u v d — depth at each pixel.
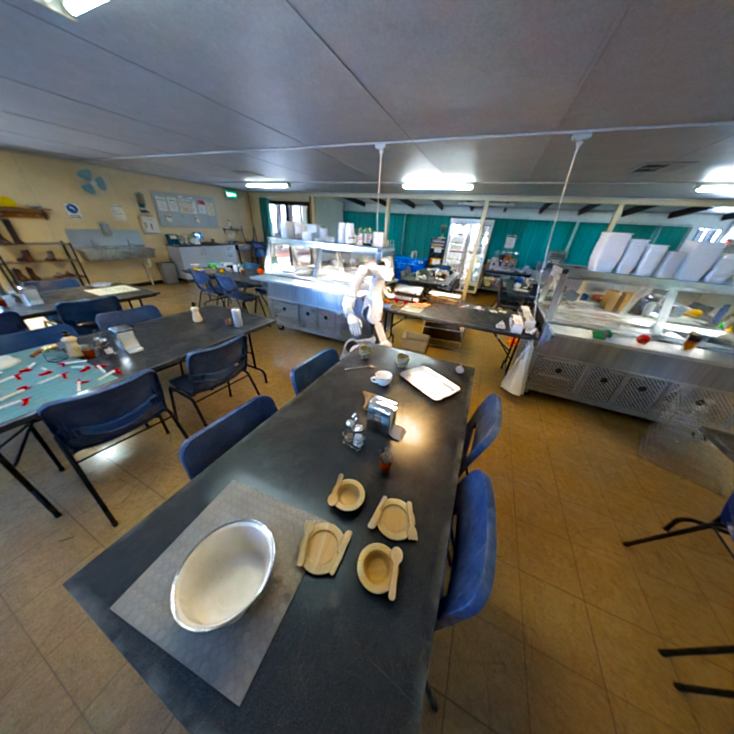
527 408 2.596
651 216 5.572
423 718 0.911
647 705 0.967
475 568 0.678
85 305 2.344
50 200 4.396
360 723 0.479
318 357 1.633
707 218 5.257
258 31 1.105
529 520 1.571
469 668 1.023
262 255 7.948
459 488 0.999
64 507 1.474
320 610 0.615
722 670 1.060
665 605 1.240
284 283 3.154
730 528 1.132
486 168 3.147
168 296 5.296
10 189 4.016
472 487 0.920
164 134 2.666
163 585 0.635
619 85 1.309
